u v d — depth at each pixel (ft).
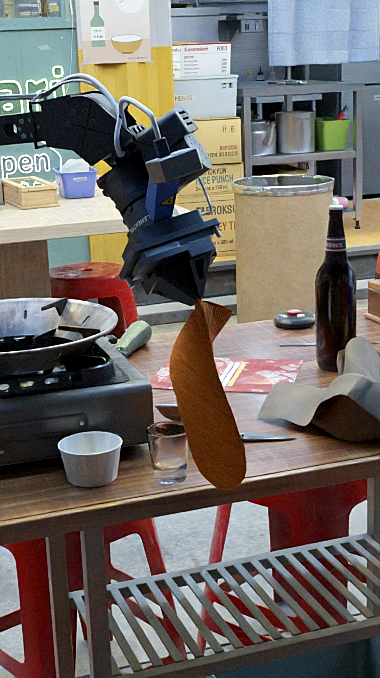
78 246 15.210
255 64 25.958
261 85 17.806
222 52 15.621
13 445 3.999
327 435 4.309
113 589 5.436
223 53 15.632
